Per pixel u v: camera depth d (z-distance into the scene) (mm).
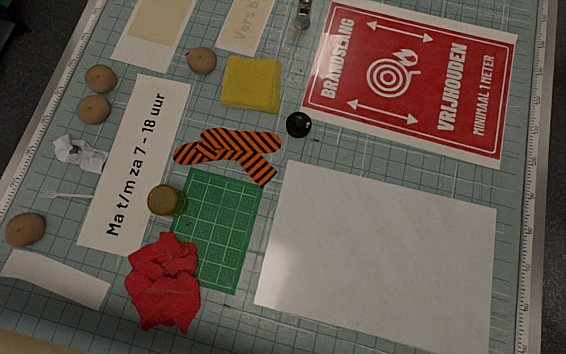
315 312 661
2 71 1808
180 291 644
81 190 729
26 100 1764
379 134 762
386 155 749
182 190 729
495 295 672
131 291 668
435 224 706
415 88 792
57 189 729
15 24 1797
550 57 814
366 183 730
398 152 751
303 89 792
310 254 690
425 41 826
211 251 692
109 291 674
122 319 660
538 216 713
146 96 787
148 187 730
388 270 682
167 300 654
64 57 816
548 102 783
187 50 821
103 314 663
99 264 688
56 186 731
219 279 677
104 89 765
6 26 1772
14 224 673
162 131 764
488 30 828
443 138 759
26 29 1854
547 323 1479
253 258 691
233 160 746
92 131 765
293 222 708
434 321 656
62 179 735
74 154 689
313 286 674
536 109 778
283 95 788
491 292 673
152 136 761
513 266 687
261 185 723
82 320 660
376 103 782
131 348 647
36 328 657
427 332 651
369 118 772
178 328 656
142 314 658
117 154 750
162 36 831
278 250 693
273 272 681
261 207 719
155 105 781
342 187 727
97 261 690
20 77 1799
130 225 708
